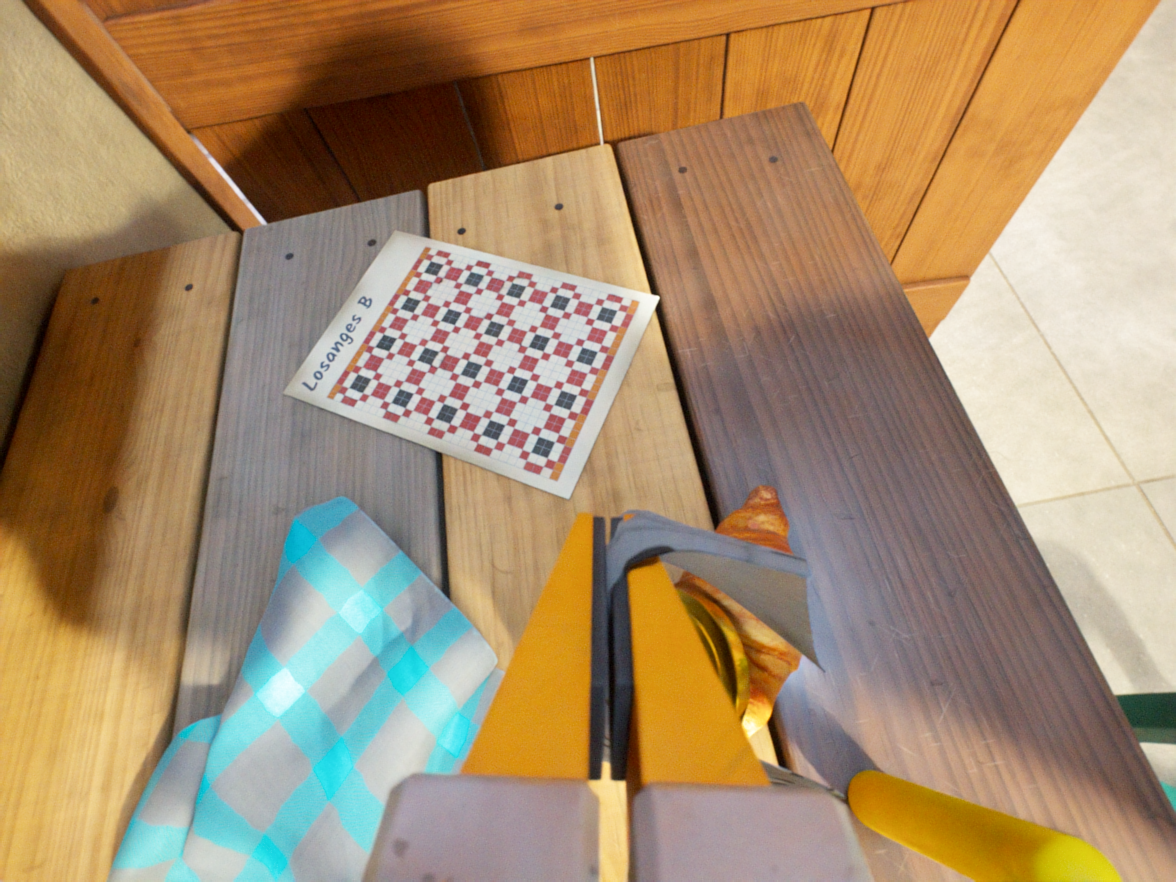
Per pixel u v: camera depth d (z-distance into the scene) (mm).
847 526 308
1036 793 249
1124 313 1180
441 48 577
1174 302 1176
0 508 384
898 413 331
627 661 68
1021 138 738
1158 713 516
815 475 322
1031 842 134
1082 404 1111
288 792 265
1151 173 1318
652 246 408
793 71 638
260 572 340
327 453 369
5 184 463
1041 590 283
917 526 303
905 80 657
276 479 366
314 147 678
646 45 588
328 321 417
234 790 265
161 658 326
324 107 637
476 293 408
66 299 463
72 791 301
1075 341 1168
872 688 274
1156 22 1521
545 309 394
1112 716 258
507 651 303
